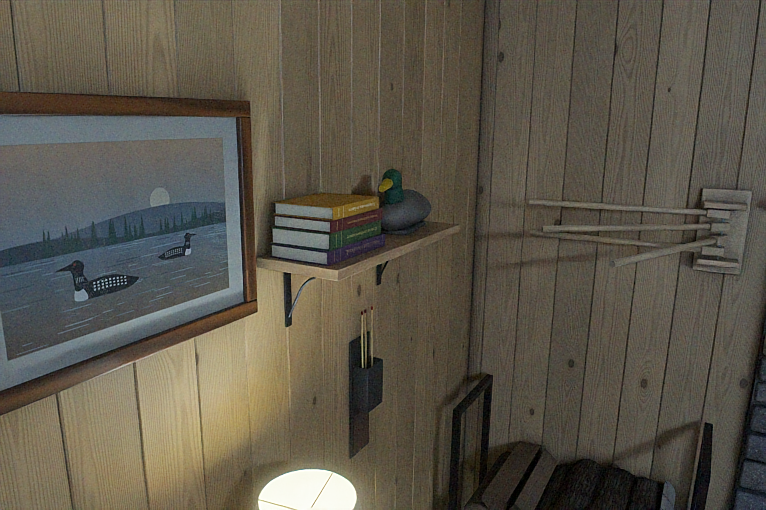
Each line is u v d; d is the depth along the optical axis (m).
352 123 1.455
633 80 1.914
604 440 2.197
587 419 2.215
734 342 1.911
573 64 1.998
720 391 1.960
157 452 1.038
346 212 1.174
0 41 0.729
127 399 0.969
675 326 1.995
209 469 1.161
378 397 1.636
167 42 0.950
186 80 0.995
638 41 1.884
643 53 1.883
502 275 2.277
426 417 2.107
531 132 2.115
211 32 1.028
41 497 0.853
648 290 2.017
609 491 2.009
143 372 0.991
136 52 0.902
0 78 0.735
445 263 2.082
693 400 2.010
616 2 1.894
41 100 0.765
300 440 1.427
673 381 2.032
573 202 1.962
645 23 1.863
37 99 0.760
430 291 1.998
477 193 2.264
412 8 1.647
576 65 1.994
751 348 1.888
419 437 2.074
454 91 1.968
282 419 1.354
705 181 1.865
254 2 1.110
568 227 1.734
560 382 2.242
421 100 1.765
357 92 1.457
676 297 1.976
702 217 1.872
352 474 1.679
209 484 1.166
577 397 2.219
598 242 2.071
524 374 2.310
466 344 2.380
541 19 2.021
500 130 2.171
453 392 2.318
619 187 2.001
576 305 2.154
